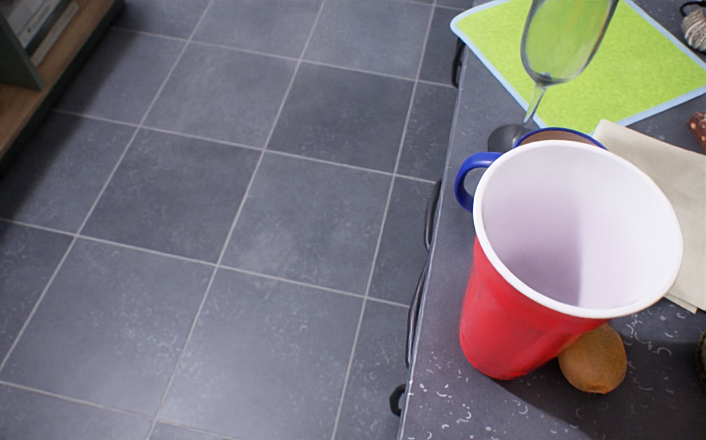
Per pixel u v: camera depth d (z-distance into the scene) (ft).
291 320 4.644
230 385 4.347
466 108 1.915
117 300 4.706
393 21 6.701
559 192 1.155
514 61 2.039
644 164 1.776
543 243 1.287
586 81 1.992
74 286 4.766
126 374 4.376
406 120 5.863
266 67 6.236
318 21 6.672
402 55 6.388
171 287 4.781
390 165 5.536
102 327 4.577
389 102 5.991
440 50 6.446
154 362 4.431
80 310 4.651
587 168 1.095
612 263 1.139
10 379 4.335
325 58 6.334
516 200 1.164
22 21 5.365
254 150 5.600
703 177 1.737
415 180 5.444
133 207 5.206
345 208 5.252
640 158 1.785
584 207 1.154
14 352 4.450
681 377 1.431
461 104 1.925
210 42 6.434
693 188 1.732
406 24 6.677
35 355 4.440
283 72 6.199
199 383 4.350
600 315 0.885
